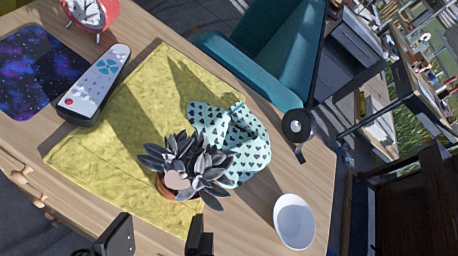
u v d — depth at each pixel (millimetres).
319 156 613
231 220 410
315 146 624
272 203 469
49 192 502
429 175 1440
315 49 1075
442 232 1161
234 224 409
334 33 1738
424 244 1418
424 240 1434
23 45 373
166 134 426
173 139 297
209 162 298
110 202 330
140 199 352
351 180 2114
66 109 341
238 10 2753
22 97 335
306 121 529
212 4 2545
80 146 344
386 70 4282
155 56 503
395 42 2454
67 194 415
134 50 489
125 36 495
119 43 454
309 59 991
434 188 1357
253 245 406
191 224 141
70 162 328
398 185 1894
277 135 573
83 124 352
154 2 2097
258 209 447
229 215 413
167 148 319
